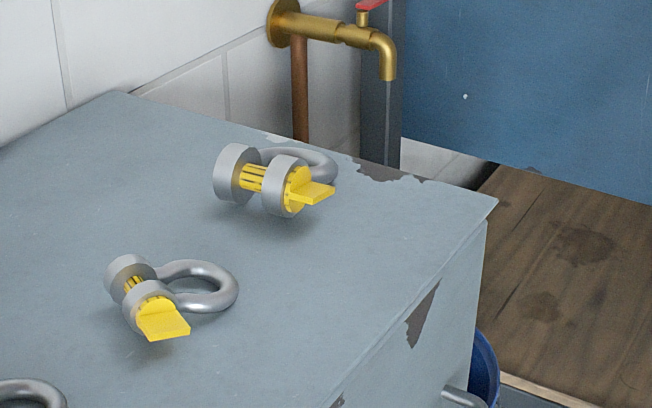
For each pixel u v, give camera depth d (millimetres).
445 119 998
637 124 863
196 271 450
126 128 622
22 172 566
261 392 381
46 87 637
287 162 489
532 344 1121
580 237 1346
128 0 687
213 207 522
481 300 1209
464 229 497
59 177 559
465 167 1525
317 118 1014
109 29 678
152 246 486
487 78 941
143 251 481
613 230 1362
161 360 400
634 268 1267
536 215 1407
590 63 864
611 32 835
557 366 1081
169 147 594
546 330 1146
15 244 488
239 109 870
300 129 933
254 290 448
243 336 415
